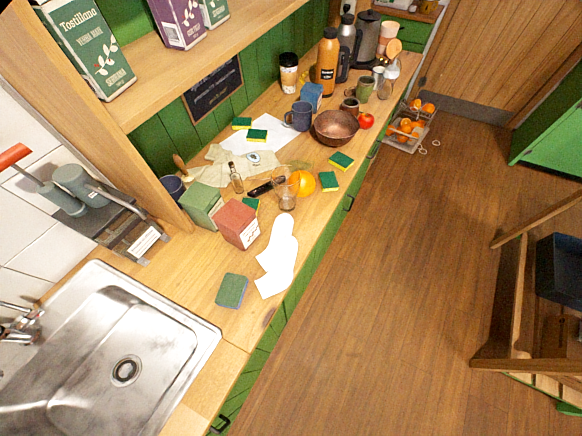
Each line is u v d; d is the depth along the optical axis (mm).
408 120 2336
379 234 1836
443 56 2218
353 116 1000
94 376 744
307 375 1375
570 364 905
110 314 780
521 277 1437
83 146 575
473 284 1651
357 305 1573
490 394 1342
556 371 941
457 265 1719
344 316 1538
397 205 1972
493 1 1835
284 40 1169
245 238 722
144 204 764
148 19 628
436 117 2543
